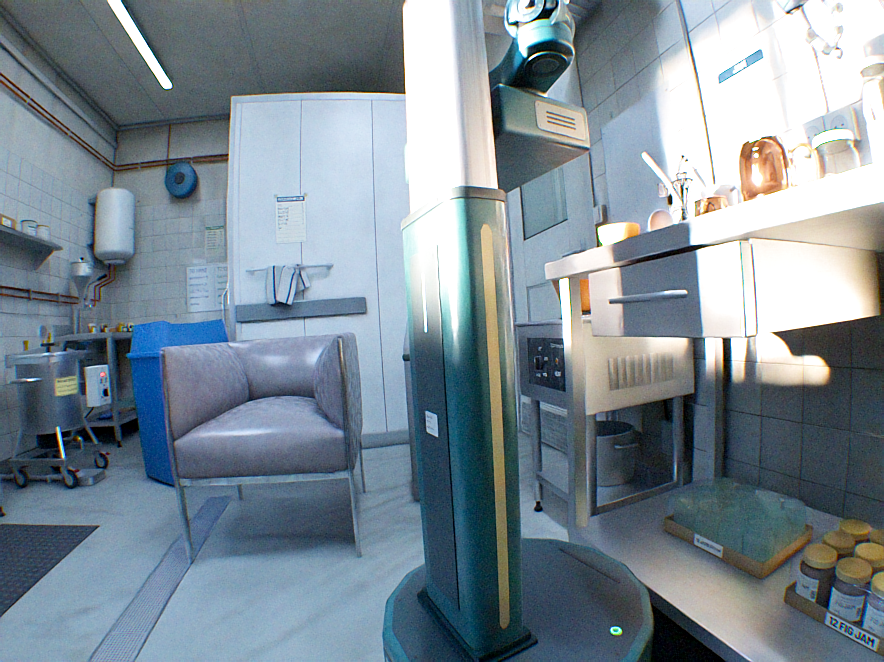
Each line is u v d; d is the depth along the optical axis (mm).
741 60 1069
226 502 1887
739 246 548
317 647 934
